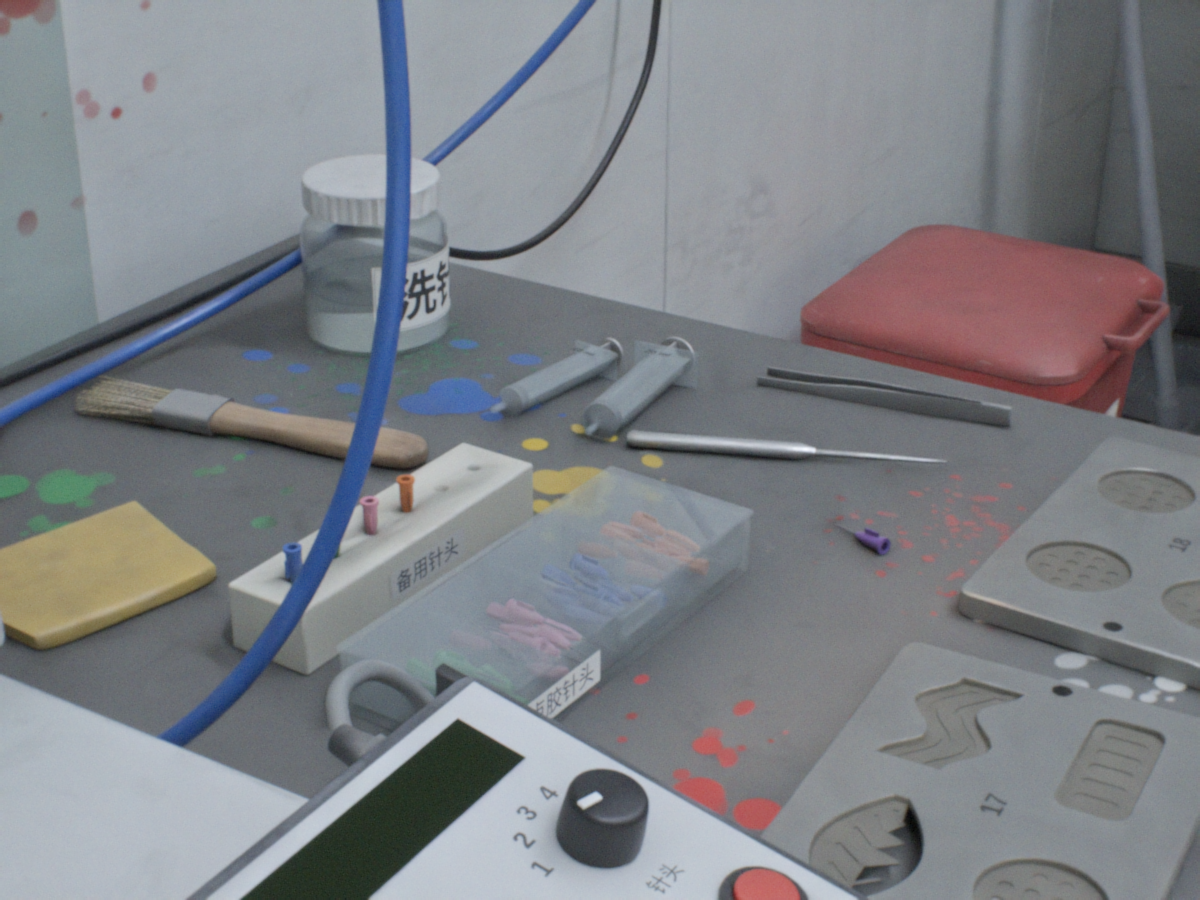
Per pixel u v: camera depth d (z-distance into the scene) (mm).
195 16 1114
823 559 862
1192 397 2337
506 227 1450
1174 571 831
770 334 1908
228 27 1139
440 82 1334
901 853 677
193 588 831
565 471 938
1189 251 2748
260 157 1191
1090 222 2772
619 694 765
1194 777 698
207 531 882
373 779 443
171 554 846
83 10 1039
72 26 1035
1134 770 706
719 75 1686
